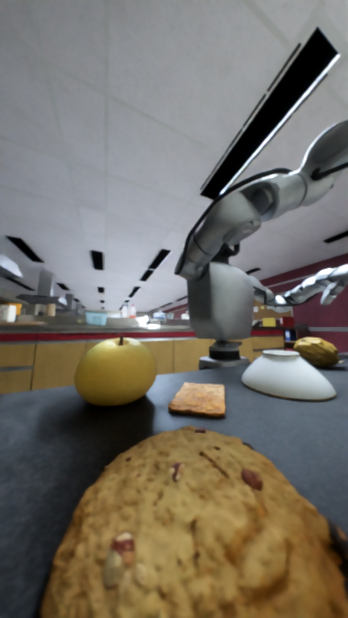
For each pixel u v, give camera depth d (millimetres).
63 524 64
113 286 5614
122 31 801
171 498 56
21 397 182
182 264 372
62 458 96
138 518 52
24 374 1155
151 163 1442
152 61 892
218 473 65
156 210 2015
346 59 886
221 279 428
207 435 92
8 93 1011
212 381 235
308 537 51
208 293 432
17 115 1115
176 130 1202
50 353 1230
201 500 56
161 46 844
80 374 154
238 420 135
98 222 2238
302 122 1158
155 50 856
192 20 773
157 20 773
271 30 800
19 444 108
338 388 206
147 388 170
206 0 726
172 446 83
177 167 1478
